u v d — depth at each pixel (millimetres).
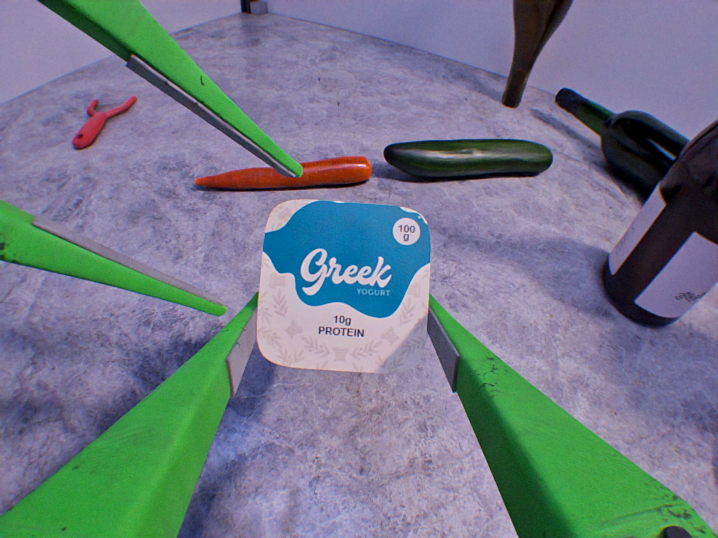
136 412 78
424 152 371
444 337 121
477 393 93
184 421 78
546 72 581
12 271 285
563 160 454
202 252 314
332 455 217
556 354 271
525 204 387
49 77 542
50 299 271
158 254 310
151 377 239
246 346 125
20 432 202
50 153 404
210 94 100
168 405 82
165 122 454
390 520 195
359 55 638
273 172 359
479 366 101
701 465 214
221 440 217
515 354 269
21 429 204
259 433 222
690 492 203
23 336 247
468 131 480
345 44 674
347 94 527
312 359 140
